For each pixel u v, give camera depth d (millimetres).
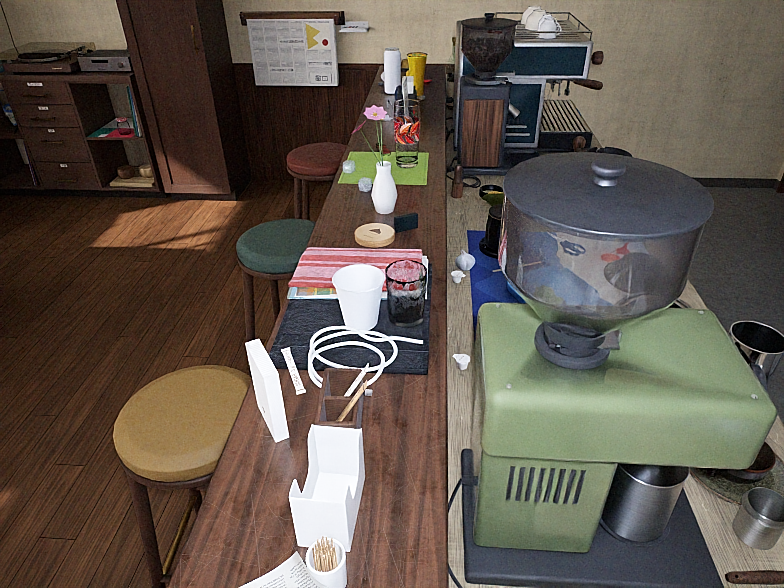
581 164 597
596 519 734
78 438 2164
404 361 928
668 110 3716
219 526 689
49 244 3436
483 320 721
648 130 3798
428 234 1294
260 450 785
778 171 3884
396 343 966
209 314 2816
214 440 1190
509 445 638
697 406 592
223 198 3909
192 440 1190
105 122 3896
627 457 634
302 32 3539
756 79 3571
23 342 2654
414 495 721
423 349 952
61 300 2937
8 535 1830
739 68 3543
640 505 756
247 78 3807
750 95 3626
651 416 597
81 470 2039
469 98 1837
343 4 3513
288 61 3643
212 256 3287
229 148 3750
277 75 3697
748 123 3723
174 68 3382
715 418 592
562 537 760
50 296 2969
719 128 3755
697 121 3741
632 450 627
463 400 1080
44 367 2505
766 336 1019
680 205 517
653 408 595
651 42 3499
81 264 3235
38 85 3514
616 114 3756
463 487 882
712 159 3873
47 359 2550
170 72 3397
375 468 756
